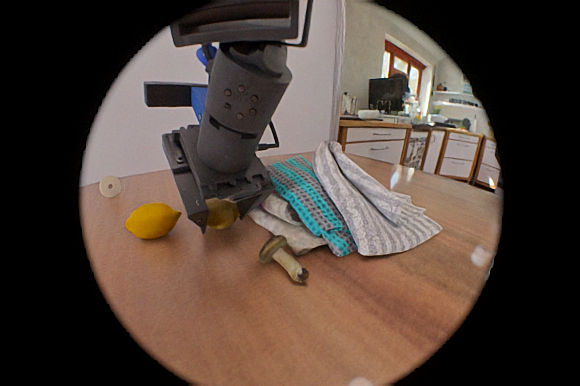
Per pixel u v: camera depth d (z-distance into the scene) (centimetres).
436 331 12.6
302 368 11.1
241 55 10.7
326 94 77.7
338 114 81.7
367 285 17.7
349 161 25.8
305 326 13.9
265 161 64.7
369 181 24.2
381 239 20.6
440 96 318.3
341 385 9.9
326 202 24.3
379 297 16.3
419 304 15.3
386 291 16.9
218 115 13.4
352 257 21.4
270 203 25.1
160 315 13.8
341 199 22.5
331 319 14.5
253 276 18.6
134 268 18.3
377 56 201.8
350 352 12.0
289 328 13.8
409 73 282.2
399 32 209.2
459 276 17.9
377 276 18.7
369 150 148.4
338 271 19.4
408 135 179.8
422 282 17.6
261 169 21.2
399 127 160.6
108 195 33.9
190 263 19.8
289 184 26.6
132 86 41.3
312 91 73.4
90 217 27.0
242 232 25.6
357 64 189.2
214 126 14.4
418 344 11.9
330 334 13.3
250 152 17.6
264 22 10.6
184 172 18.9
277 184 27.7
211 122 14.5
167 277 17.7
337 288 17.4
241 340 12.7
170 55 43.7
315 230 21.1
